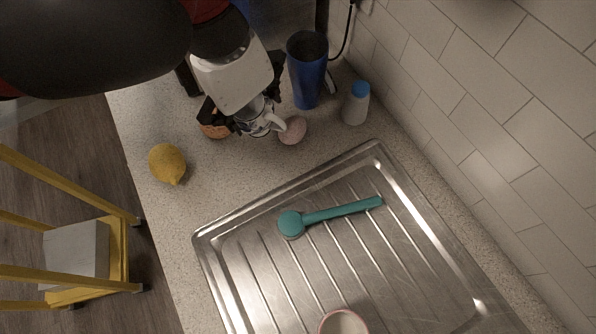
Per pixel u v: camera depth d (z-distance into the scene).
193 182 0.693
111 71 0.191
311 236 0.636
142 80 0.211
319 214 0.610
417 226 0.636
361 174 0.689
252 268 0.614
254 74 0.425
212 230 0.643
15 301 1.106
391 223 0.641
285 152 0.716
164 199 0.679
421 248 0.617
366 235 0.632
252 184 0.685
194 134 0.747
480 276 0.584
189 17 0.203
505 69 0.431
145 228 1.585
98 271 1.215
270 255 0.622
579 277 0.475
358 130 0.733
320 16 0.846
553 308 0.554
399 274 0.599
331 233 0.634
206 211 0.664
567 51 0.354
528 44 0.388
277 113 0.762
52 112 1.923
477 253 0.606
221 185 0.688
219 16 0.308
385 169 0.685
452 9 0.464
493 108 0.477
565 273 0.496
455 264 0.597
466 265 0.595
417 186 0.665
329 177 0.683
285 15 0.713
